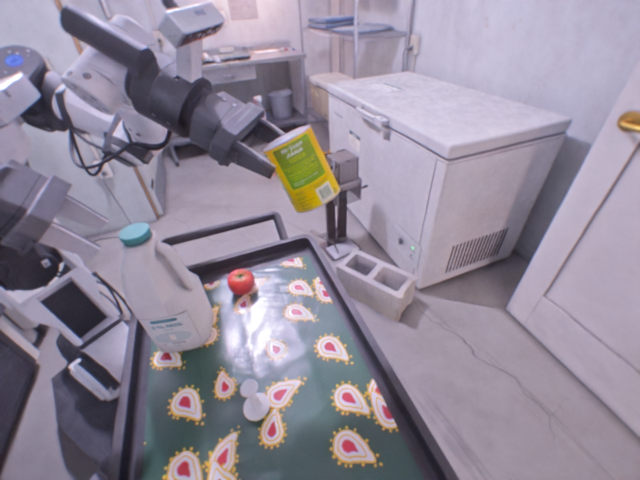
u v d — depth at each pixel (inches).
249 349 21.93
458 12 73.15
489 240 64.81
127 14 110.77
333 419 18.06
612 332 44.09
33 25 61.58
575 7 51.56
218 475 16.20
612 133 38.01
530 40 59.62
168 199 104.76
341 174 62.43
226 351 21.93
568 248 46.76
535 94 61.39
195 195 105.97
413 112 58.86
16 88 12.18
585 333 47.45
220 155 15.48
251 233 87.09
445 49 79.72
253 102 143.53
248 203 99.99
